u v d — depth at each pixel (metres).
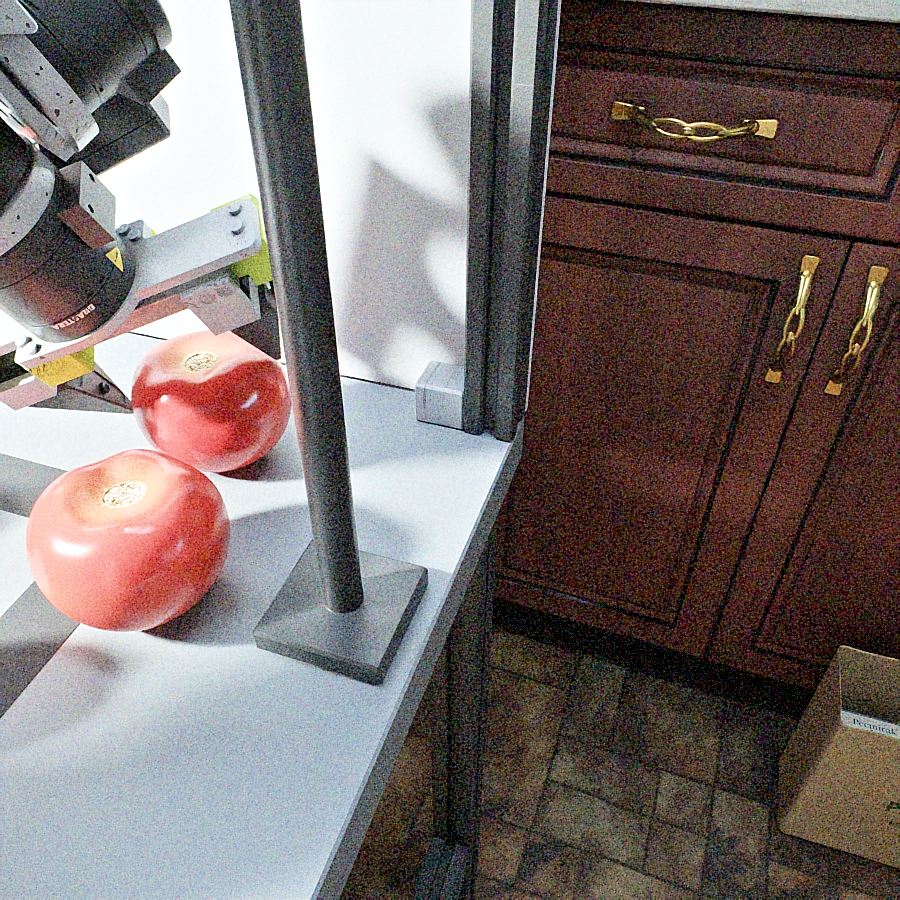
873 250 0.676
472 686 0.595
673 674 1.172
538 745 1.087
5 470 0.439
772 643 1.016
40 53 0.255
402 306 0.460
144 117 0.333
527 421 0.931
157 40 0.288
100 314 0.323
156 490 0.333
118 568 0.312
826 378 0.762
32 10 0.257
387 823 1.006
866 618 0.934
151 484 0.338
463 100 0.375
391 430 0.467
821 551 0.897
